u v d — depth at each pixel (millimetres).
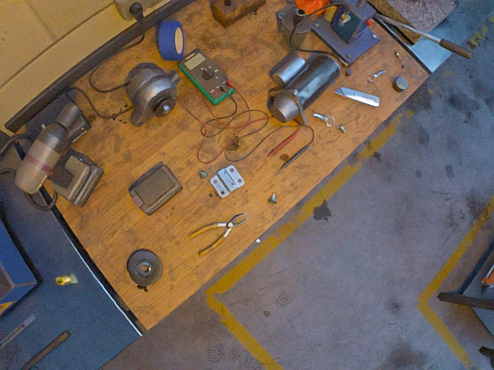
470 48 2148
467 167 1896
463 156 1913
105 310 757
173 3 926
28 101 822
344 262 1710
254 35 968
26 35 645
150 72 783
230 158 871
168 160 859
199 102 903
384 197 1810
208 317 1602
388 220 1779
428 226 1786
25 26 623
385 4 982
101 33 840
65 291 759
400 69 978
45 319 736
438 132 1938
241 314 1616
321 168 880
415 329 1638
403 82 935
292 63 856
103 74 908
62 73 848
